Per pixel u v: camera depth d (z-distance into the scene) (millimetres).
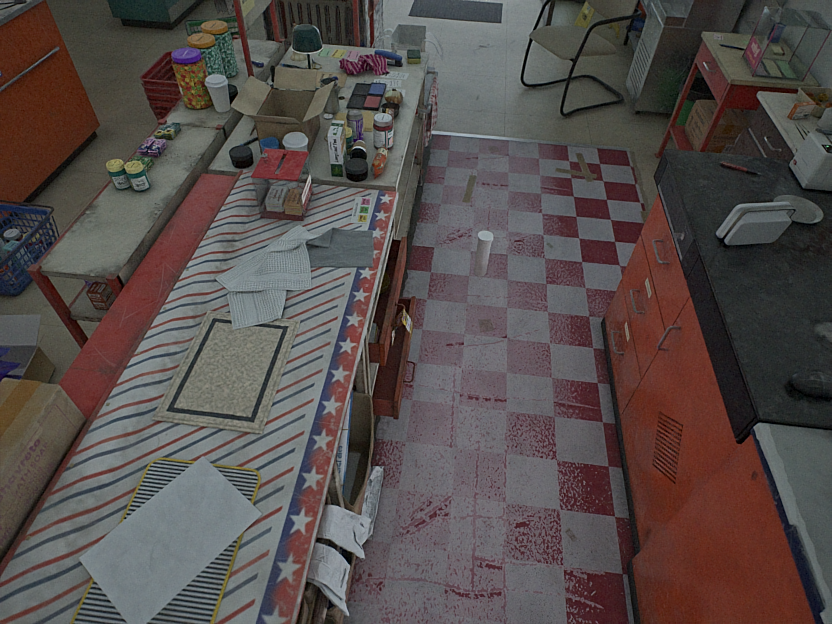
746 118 3385
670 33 3605
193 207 1888
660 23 3638
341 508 1455
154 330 1473
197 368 1424
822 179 1757
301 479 1231
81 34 4728
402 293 2730
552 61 4643
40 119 3089
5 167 2888
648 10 4291
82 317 1779
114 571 1087
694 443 1567
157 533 1139
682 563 1489
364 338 1541
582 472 2107
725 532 1293
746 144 2664
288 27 3861
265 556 1117
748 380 1262
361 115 2138
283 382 1407
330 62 2700
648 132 3881
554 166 3550
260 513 1174
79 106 3384
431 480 2067
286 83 2171
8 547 1098
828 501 1080
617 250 3002
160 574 1085
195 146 2113
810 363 1302
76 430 1259
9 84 2824
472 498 2024
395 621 1742
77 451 1229
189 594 1063
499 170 3500
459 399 2316
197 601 1055
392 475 2076
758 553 1158
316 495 1207
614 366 2371
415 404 2293
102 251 1694
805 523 1049
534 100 4158
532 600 1796
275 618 1042
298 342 1498
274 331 1517
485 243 2535
